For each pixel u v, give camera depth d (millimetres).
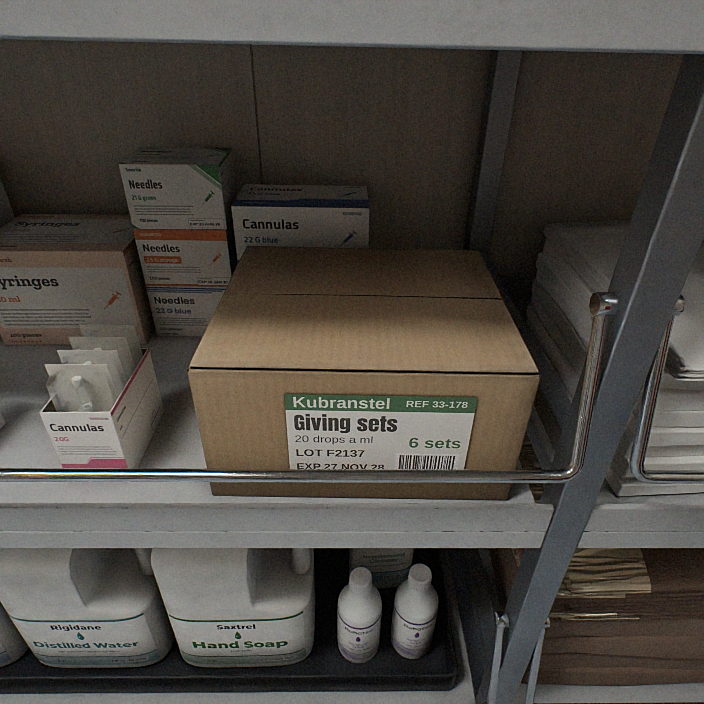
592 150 697
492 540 445
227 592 592
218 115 666
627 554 591
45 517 420
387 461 436
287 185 663
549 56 634
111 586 632
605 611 579
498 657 553
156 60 631
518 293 798
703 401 411
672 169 275
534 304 663
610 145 693
